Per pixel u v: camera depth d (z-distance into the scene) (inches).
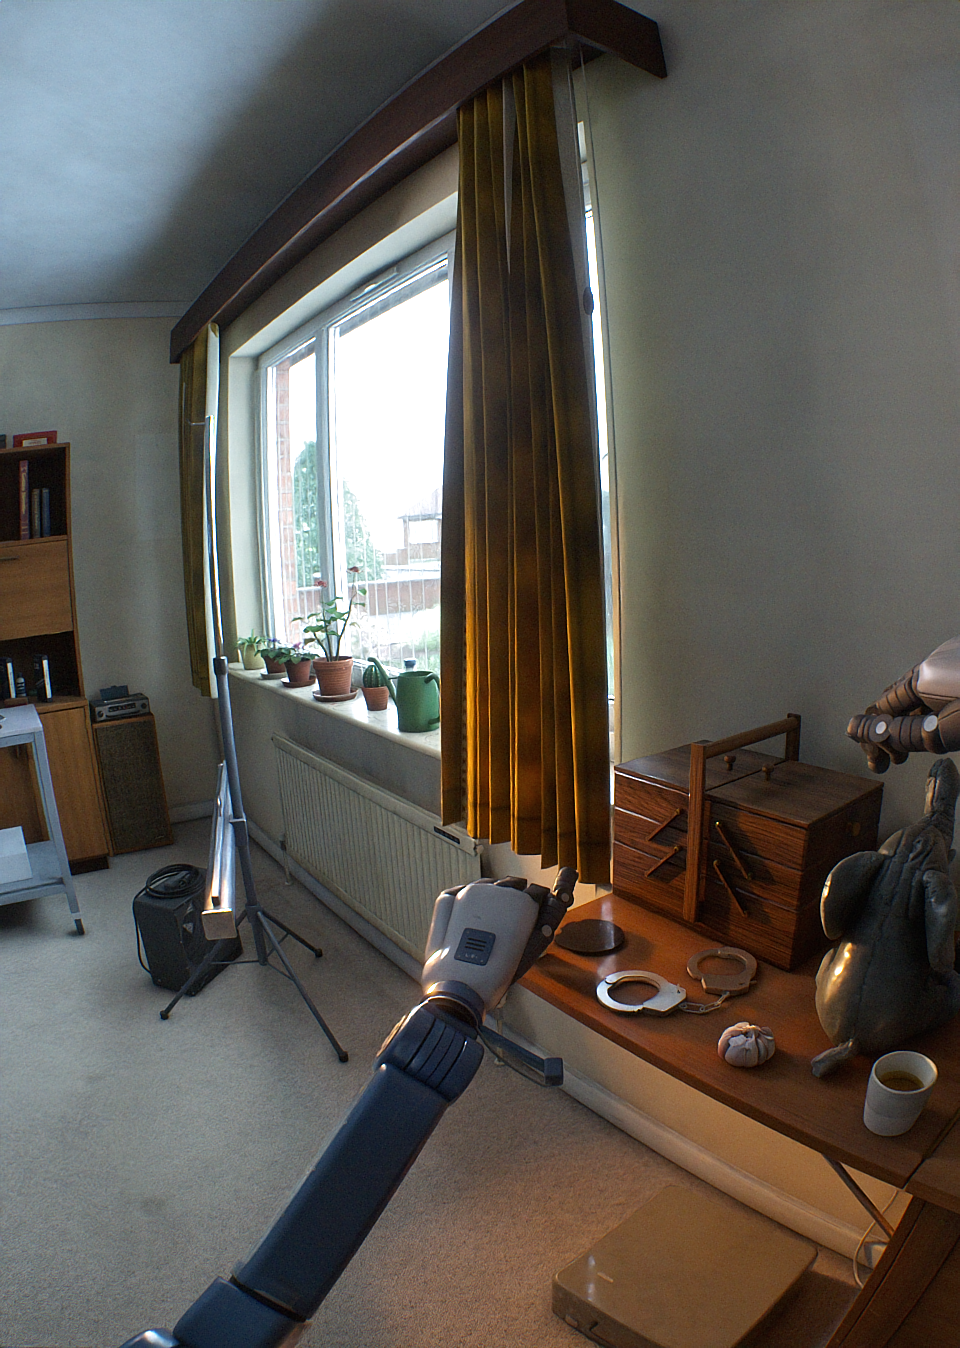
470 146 45.71
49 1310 31.04
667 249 43.22
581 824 47.24
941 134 26.22
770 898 33.15
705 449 44.27
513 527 48.18
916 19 23.75
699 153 39.12
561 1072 25.67
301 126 66.00
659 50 38.25
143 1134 54.91
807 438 38.40
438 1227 47.33
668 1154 53.54
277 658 100.00
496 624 51.19
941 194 27.71
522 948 30.02
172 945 78.68
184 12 39.47
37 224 73.91
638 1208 48.36
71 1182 46.27
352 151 56.06
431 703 74.29
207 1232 44.18
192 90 53.34
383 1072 23.60
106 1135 53.66
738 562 43.75
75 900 90.94
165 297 117.66
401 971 87.63
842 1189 39.96
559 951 36.58
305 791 98.78
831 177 32.58
